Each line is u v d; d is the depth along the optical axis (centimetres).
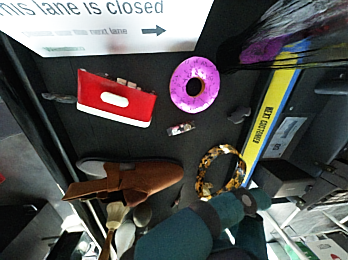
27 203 145.5
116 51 19.0
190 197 40.6
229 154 33.3
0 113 75.9
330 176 28.6
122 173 24.8
